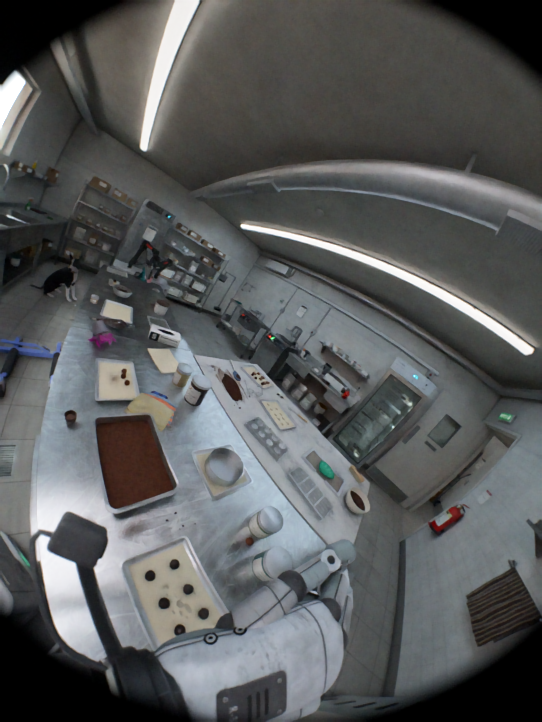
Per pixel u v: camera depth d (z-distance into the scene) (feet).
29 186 2.968
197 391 2.587
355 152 2.587
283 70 1.313
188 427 2.269
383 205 3.624
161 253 11.911
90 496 0.856
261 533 1.365
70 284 5.323
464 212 1.612
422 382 6.658
